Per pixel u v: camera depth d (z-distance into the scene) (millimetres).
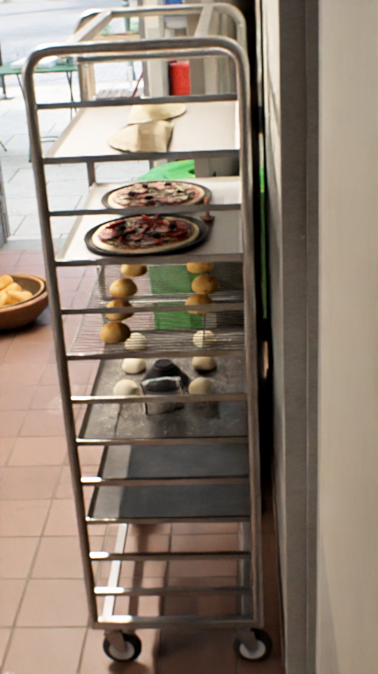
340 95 635
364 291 538
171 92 4391
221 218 2231
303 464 2032
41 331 4410
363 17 502
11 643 2534
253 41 3221
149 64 5001
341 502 718
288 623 2220
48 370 4034
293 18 1647
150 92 5063
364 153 518
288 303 1876
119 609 2637
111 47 1778
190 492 2372
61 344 2049
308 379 1931
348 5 569
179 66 4340
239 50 1772
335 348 733
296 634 2233
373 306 500
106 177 6856
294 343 1912
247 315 2000
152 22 4909
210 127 2123
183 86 4376
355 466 612
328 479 839
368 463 542
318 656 1046
